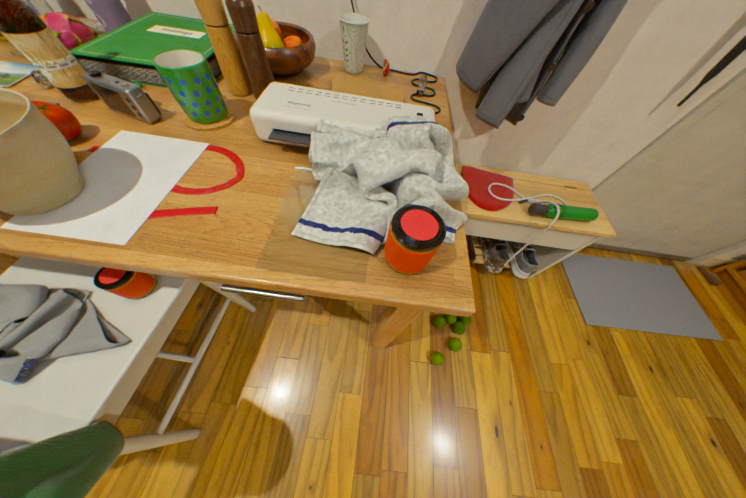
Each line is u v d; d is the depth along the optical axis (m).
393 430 0.814
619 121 0.765
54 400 0.428
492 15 0.519
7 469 0.291
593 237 0.869
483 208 0.814
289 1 0.604
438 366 0.940
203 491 0.691
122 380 0.463
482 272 1.201
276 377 0.864
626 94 0.698
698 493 0.806
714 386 1.009
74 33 0.499
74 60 0.423
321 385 0.864
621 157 0.871
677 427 0.909
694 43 0.589
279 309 0.997
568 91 0.708
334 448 0.773
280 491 0.707
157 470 0.705
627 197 1.027
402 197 0.346
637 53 0.617
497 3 0.504
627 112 0.739
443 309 0.308
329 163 0.381
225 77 0.495
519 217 0.814
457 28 0.613
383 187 0.381
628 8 0.551
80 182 0.339
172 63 0.408
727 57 0.573
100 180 0.358
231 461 0.731
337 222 0.346
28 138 0.264
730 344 1.124
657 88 0.677
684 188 0.956
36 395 0.430
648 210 1.078
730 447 0.891
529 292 1.166
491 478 0.772
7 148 0.250
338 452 0.769
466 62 0.602
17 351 0.450
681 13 0.548
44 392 0.433
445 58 0.671
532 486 0.772
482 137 0.863
